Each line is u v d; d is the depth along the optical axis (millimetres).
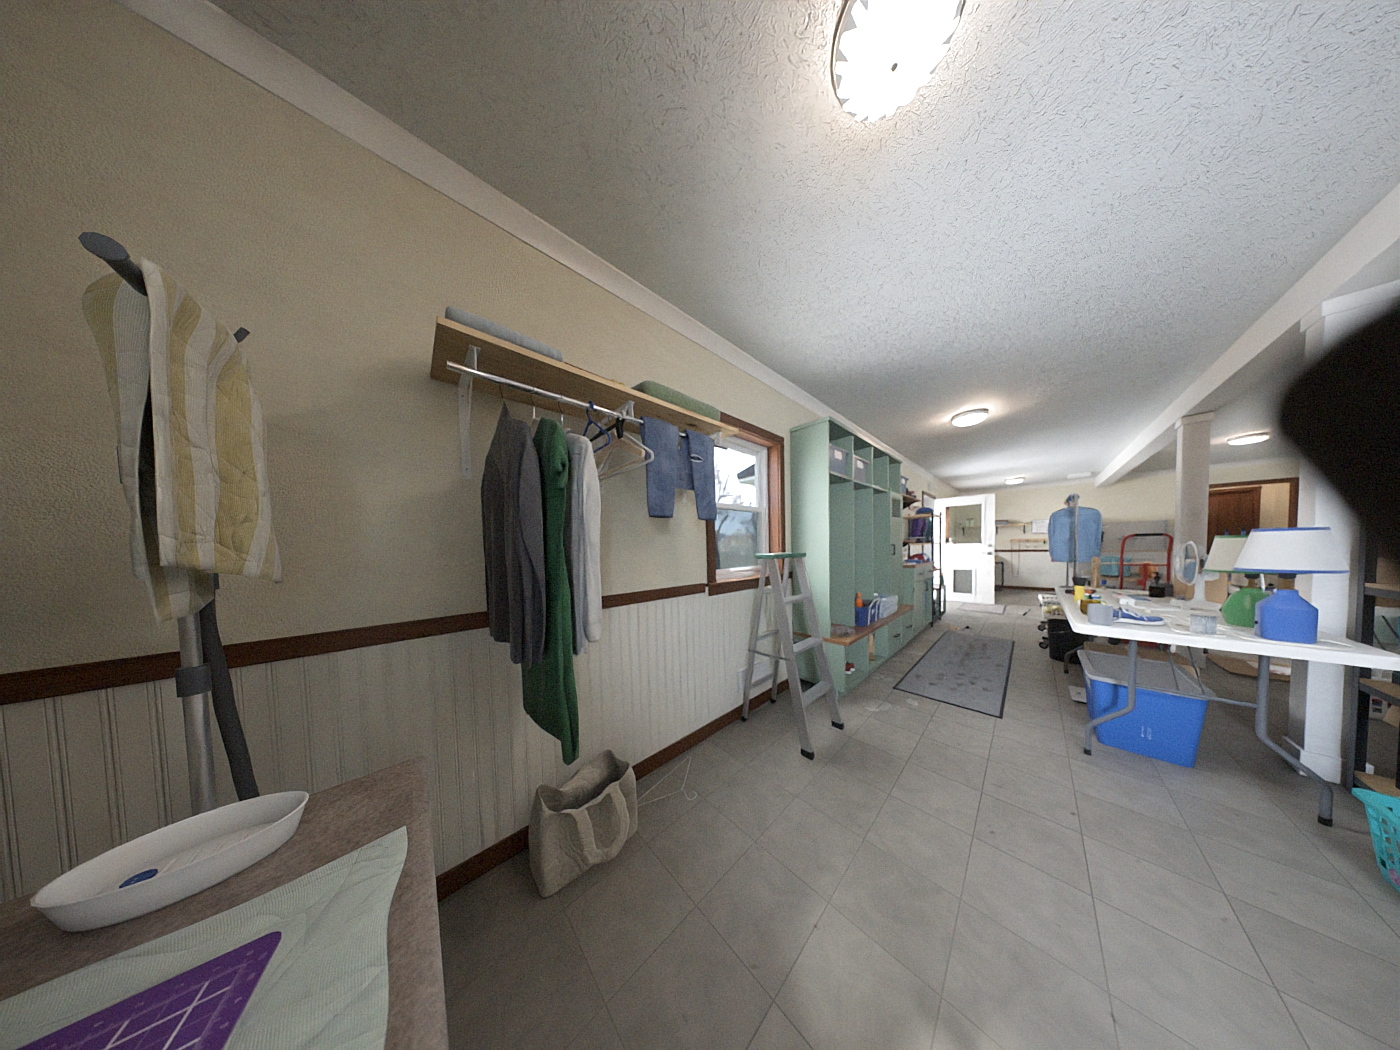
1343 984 803
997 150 1010
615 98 875
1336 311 1406
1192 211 1212
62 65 629
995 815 1320
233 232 764
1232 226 1274
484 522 1054
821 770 1605
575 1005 796
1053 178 1091
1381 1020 743
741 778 1562
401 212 966
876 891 1041
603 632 1438
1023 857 1143
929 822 1294
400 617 974
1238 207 1201
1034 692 2379
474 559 1102
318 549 861
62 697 635
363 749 923
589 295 1377
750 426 2143
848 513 2648
